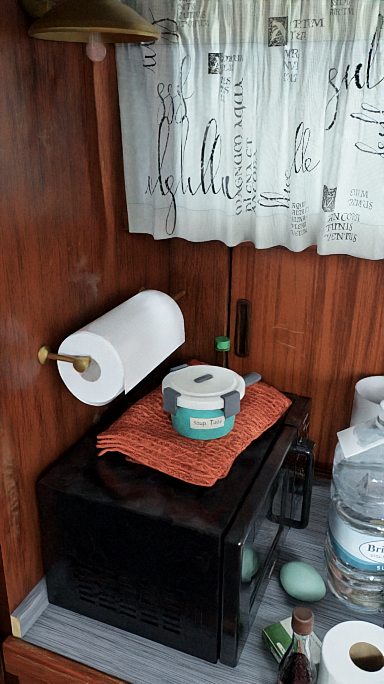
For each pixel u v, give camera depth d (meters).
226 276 1.232
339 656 0.778
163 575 0.852
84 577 0.920
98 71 0.913
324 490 1.278
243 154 0.882
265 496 0.873
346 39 0.747
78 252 0.937
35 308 0.856
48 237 0.859
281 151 0.867
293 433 1.030
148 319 0.959
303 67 0.780
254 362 1.299
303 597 0.976
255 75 0.837
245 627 0.880
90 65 0.891
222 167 0.900
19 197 0.787
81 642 0.921
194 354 1.328
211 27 0.833
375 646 0.793
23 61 0.755
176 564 0.834
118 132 0.994
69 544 0.907
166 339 0.993
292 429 1.041
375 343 1.180
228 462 0.885
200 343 1.312
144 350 0.922
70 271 0.925
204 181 0.911
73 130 0.876
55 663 0.881
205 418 0.898
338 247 0.881
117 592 0.903
